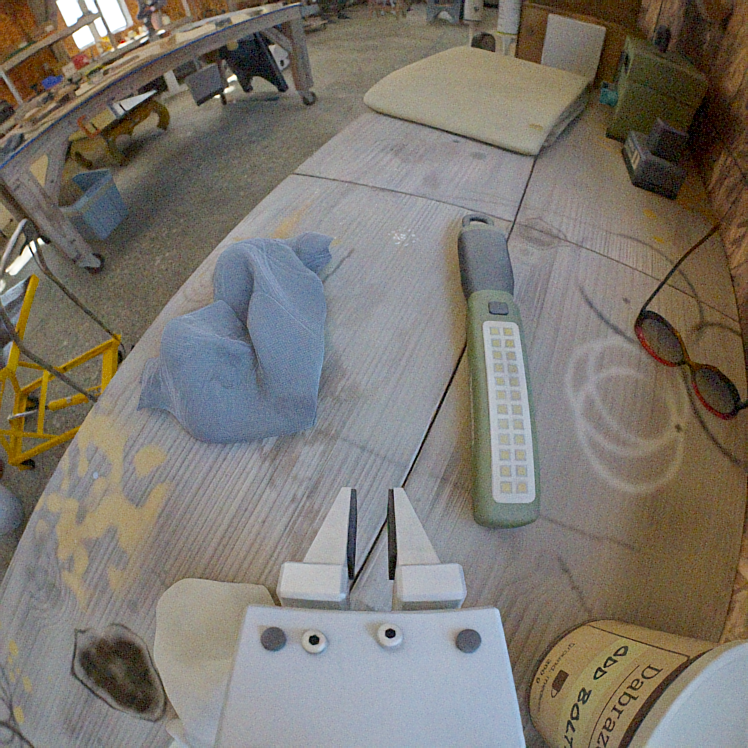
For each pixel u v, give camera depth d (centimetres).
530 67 49.6
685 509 21.4
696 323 28.7
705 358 26.8
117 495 26.6
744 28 20.6
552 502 23.4
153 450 28.2
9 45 198.0
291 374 26.0
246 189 206.9
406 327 31.2
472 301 28.3
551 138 43.8
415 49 349.0
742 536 19.5
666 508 21.7
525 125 41.2
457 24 446.6
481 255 29.5
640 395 26.1
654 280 31.5
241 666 6.4
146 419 29.7
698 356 27.0
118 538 24.8
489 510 20.5
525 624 19.9
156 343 33.5
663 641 11.5
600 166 41.9
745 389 24.8
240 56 246.4
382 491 25.2
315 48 392.6
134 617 21.8
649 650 11.3
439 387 28.4
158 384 27.2
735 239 31.1
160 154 262.2
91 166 283.3
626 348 28.3
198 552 24.1
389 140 47.1
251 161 225.2
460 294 32.4
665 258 32.9
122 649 20.5
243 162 226.2
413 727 5.3
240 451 27.5
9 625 20.8
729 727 5.8
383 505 24.7
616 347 28.4
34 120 106.2
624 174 40.9
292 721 5.4
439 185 40.5
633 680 10.1
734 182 31.3
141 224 207.4
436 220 37.4
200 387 25.3
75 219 187.2
